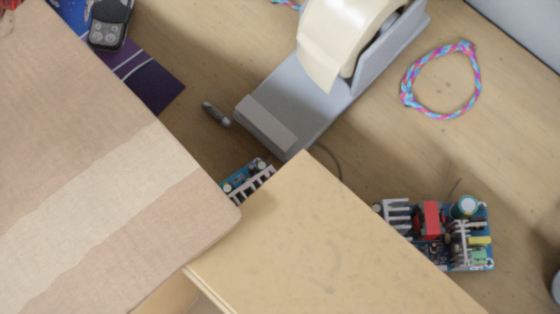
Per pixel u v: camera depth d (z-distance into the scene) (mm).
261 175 539
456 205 532
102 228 409
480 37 592
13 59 514
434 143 570
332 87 571
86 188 421
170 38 602
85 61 490
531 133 569
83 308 393
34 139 451
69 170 428
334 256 419
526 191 557
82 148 435
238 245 408
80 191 421
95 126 443
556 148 565
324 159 570
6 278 407
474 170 563
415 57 590
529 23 567
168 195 412
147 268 395
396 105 579
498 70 584
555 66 585
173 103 587
